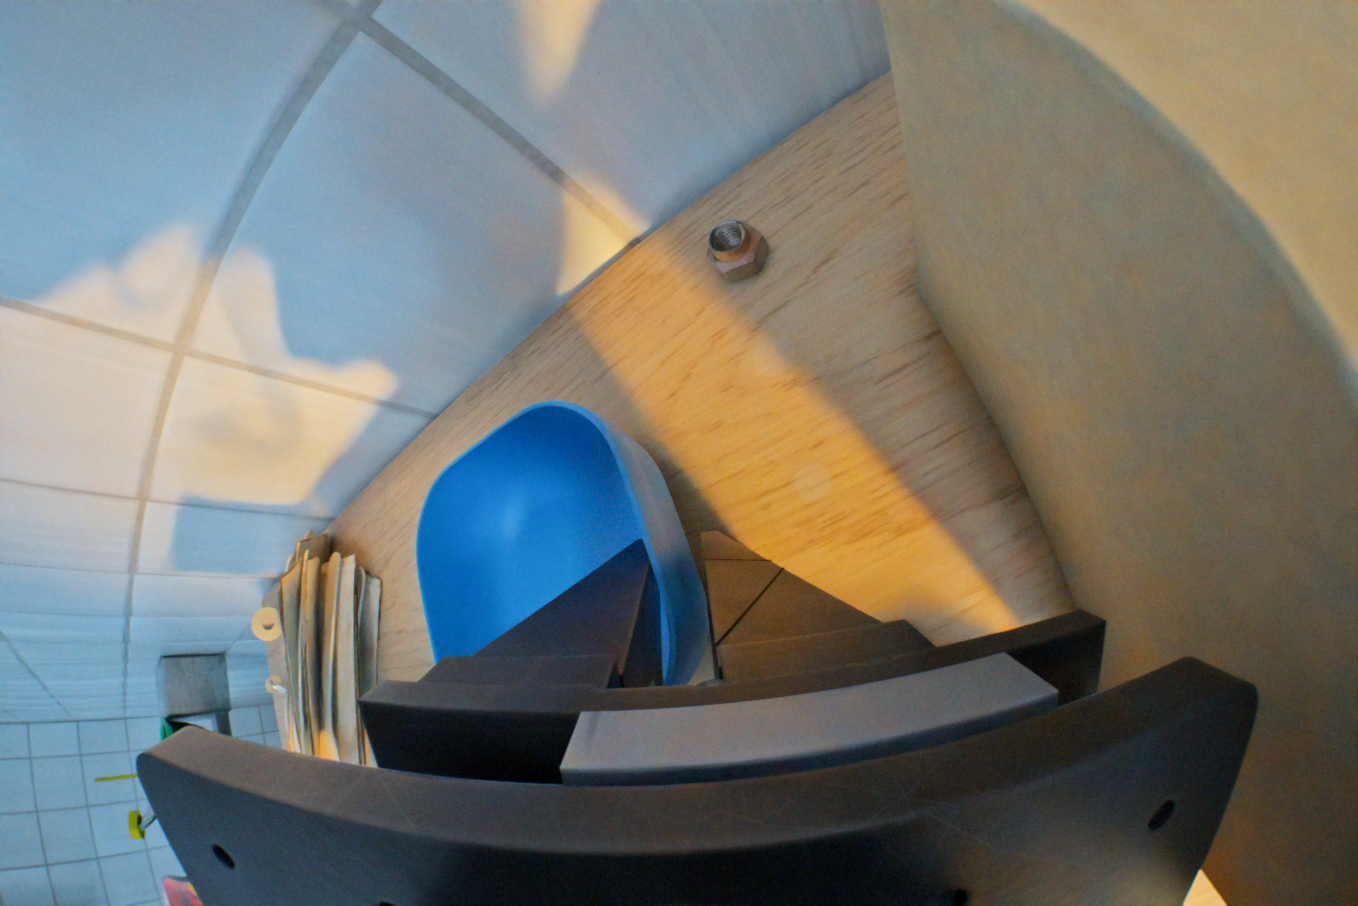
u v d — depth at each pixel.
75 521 0.178
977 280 0.076
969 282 0.081
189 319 0.133
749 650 0.054
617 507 0.165
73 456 0.145
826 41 0.132
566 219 0.173
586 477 0.171
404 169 0.128
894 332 0.131
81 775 0.629
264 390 0.180
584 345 0.195
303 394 0.194
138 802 0.725
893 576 0.120
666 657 0.142
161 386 0.148
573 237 0.182
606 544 0.165
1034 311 0.059
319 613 0.259
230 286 0.131
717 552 0.109
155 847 0.690
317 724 0.223
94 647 0.340
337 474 0.263
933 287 0.108
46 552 0.182
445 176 0.137
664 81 0.133
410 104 0.111
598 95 0.131
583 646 0.066
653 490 0.129
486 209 0.155
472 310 0.196
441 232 0.156
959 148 0.054
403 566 0.240
